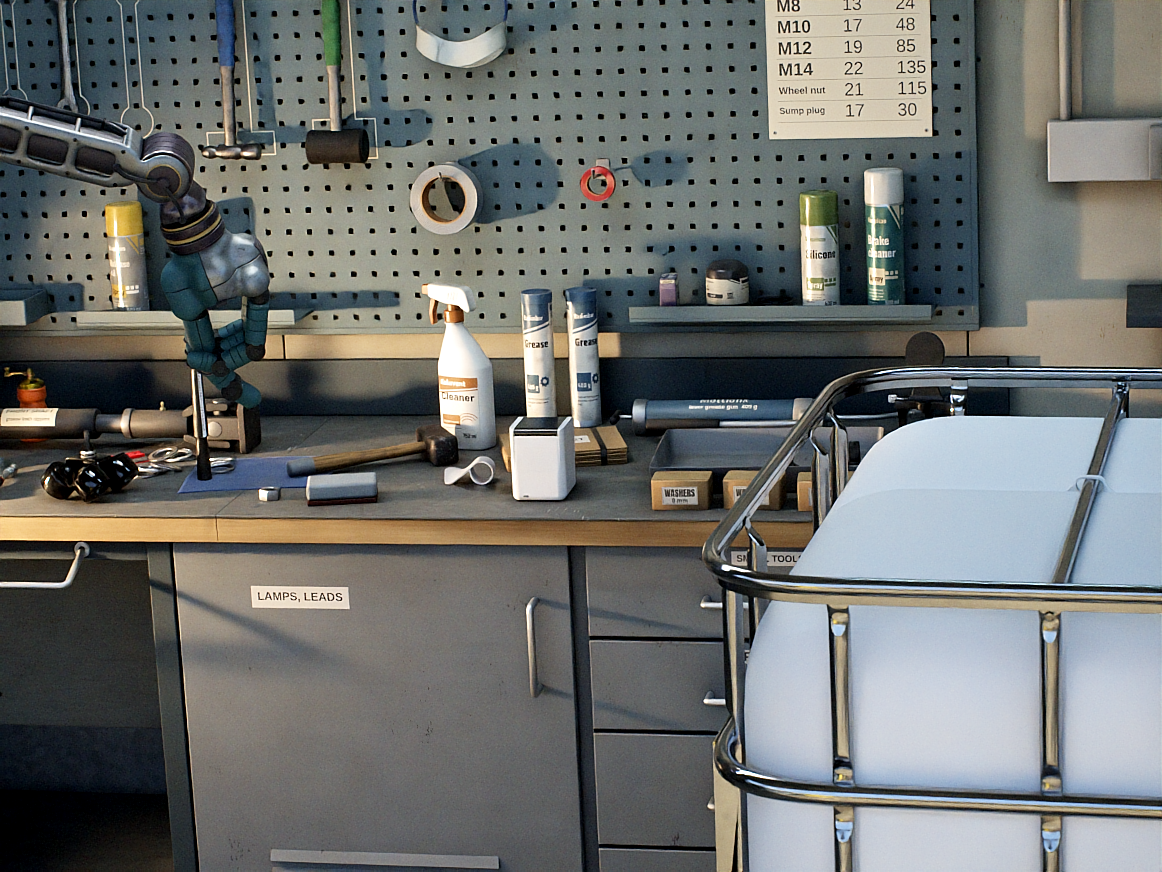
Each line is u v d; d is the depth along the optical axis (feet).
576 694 14.772
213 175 16.663
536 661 14.595
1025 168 15.844
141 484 15.484
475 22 16.151
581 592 14.664
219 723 15.159
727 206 16.120
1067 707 9.756
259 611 14.963
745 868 10.602
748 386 16.367
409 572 14.750
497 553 14.633
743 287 15.951
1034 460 11.649
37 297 16.878
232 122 16.374
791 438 11.717
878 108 15.818
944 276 15.974
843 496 11.643
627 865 14.897
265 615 14.962
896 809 9.984
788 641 10.092
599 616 14.606
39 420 16.295
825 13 15.752
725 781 10.520
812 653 10.019
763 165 16.025
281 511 14.787
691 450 15.518
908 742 9.915
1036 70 15.707
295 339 16.906
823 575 10.290
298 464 15.438
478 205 16.181
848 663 9.837
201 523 14.818
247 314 13.020
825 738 9.998
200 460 15.464
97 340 17.151
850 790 9.899
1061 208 15.858
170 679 15.154
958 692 9.849
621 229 16.269
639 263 16.295
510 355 16.674
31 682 17.771
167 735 15.235
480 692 14.829
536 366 16.226
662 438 15.324
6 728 17.872
